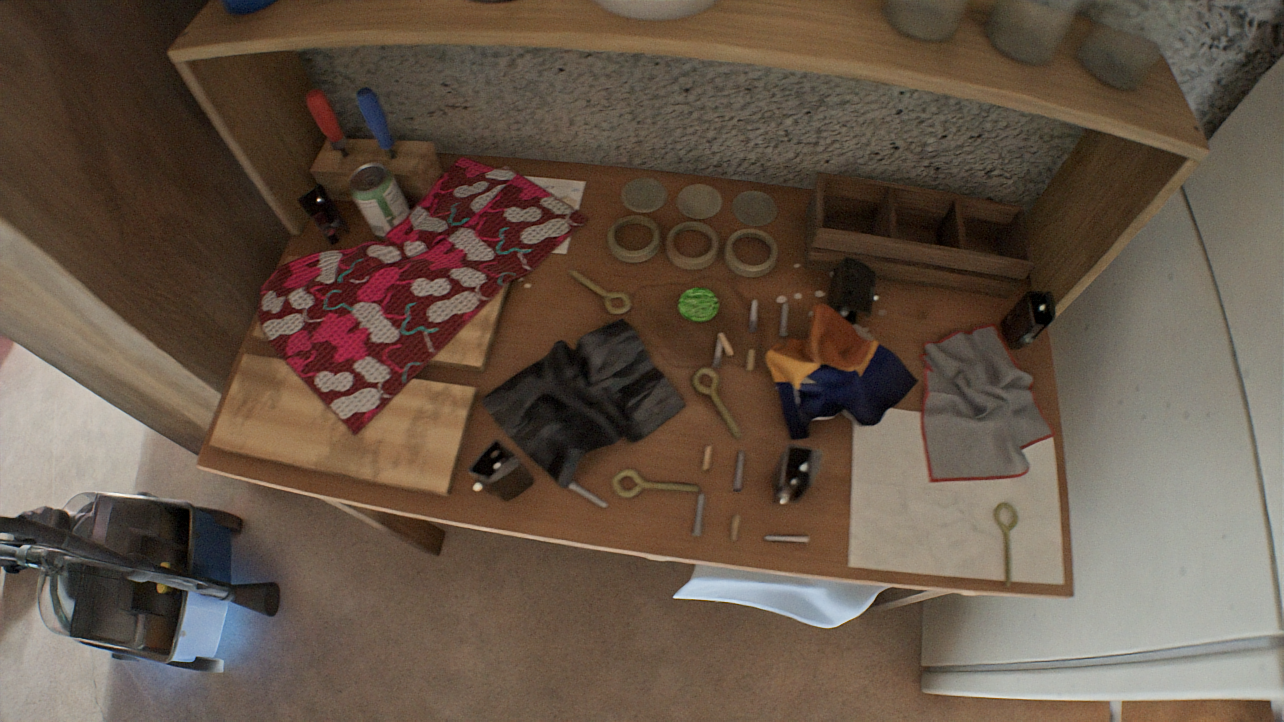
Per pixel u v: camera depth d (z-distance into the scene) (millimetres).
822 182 854
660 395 790
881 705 1396
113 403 1117
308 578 1508
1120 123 523
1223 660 530
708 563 721
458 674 1422
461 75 854
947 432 785
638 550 723
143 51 599
